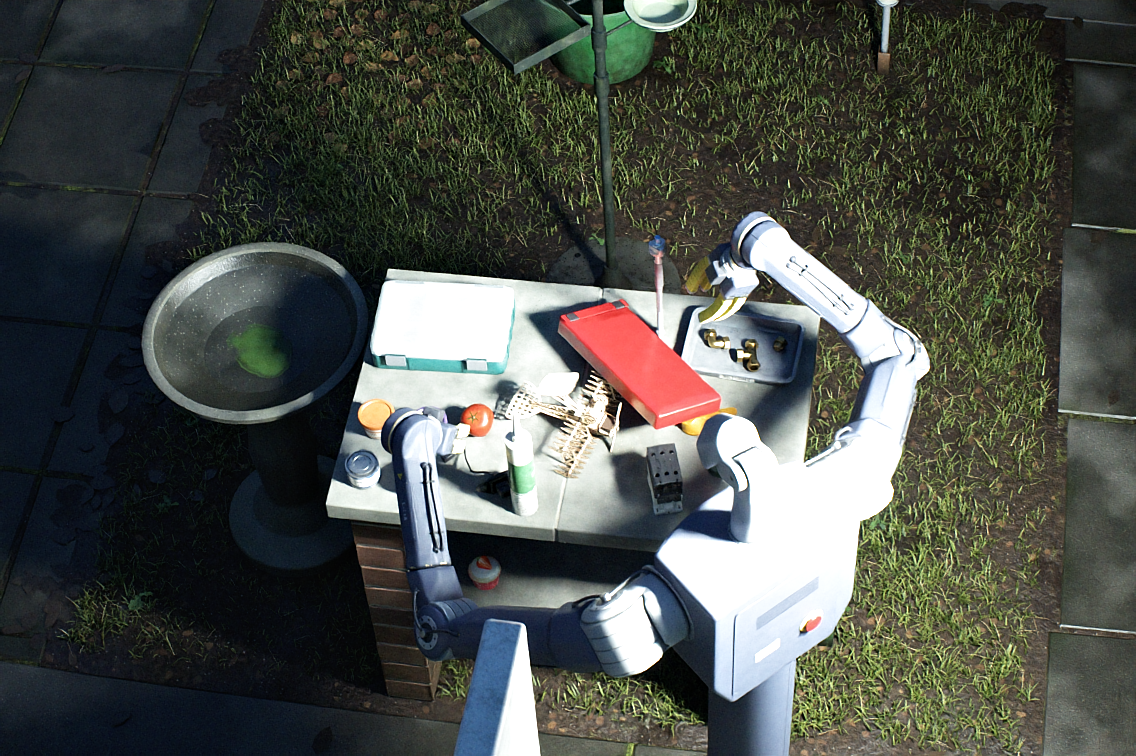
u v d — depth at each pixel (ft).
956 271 18.738
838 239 19.065
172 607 17.390
